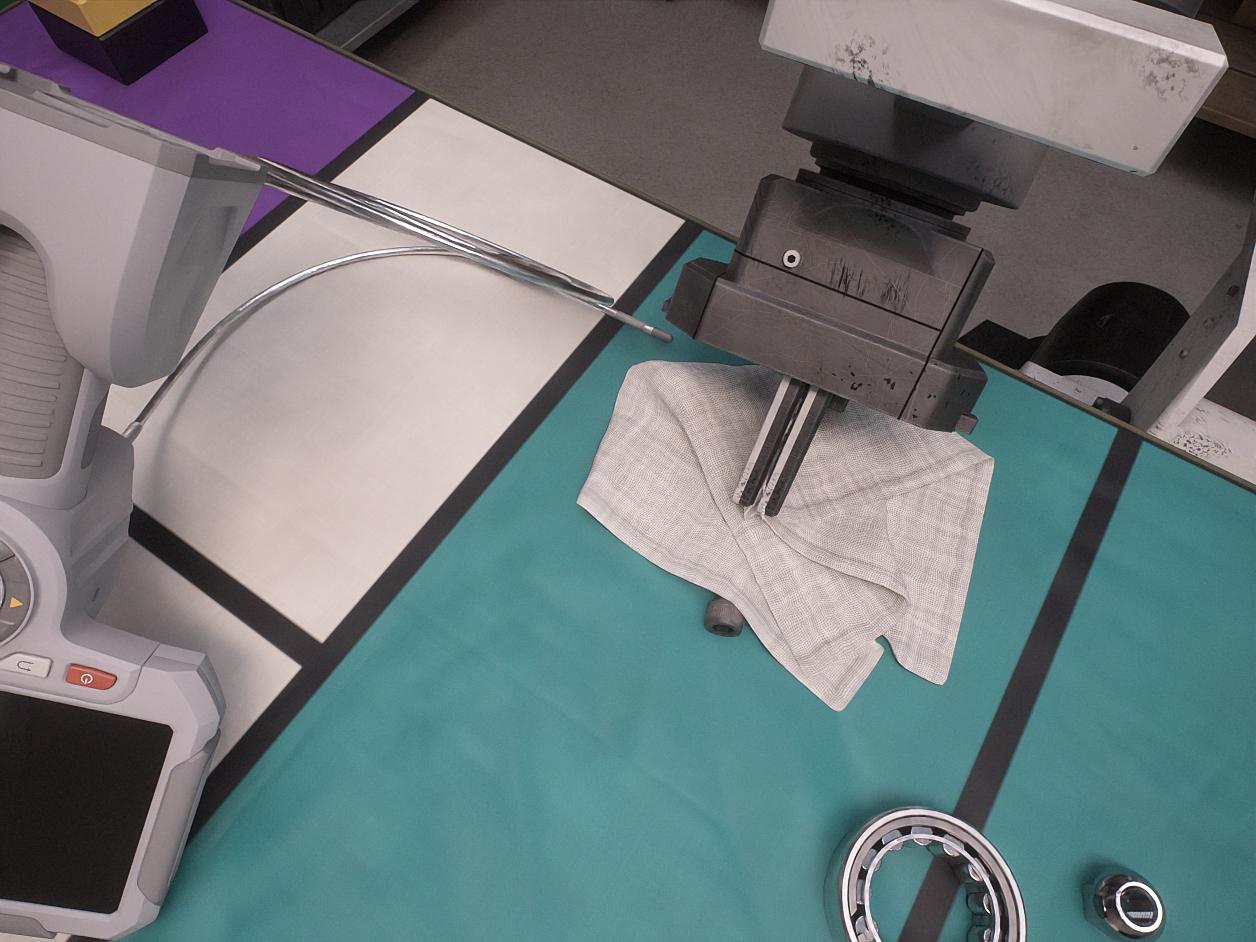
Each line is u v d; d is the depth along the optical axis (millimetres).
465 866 299
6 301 223
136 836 269
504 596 349
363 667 334
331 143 484
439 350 412
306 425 390
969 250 270
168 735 265
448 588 351
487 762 317
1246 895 296
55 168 192
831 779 315
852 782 314
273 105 500
